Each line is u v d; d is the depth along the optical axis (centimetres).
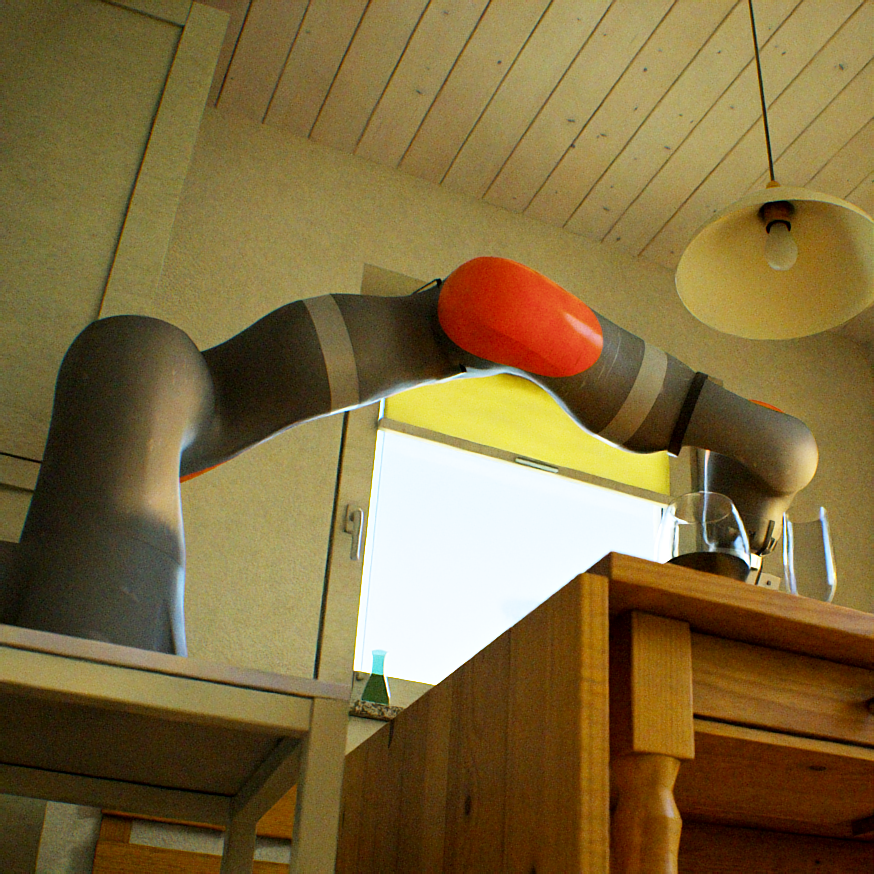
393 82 247.1
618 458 282.9
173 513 111.4
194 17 185.2
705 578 94.0
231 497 217.8
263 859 193.7
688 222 288.4
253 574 213.8
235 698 91.4
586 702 83.7
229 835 124.9
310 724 93.4
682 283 184.9
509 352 127.3
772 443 137.1
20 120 161.9
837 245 185.6
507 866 88.3
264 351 122.4
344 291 250.2
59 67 168.9
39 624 97.6
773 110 253.3
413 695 232.5
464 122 258.2
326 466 230.7
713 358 299.3
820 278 190.5
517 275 125.2
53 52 169.5
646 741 90.3
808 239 187.9
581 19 231.4
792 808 127.7
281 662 209.7
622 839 88.6
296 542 220.8
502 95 250.7
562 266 286.0
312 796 90.8
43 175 160.3
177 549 111.5
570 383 131.4
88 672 86.9
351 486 244.8
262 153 254.5
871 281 184.1
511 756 92.2
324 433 233.5
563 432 277.7
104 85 171.8
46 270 154.7
